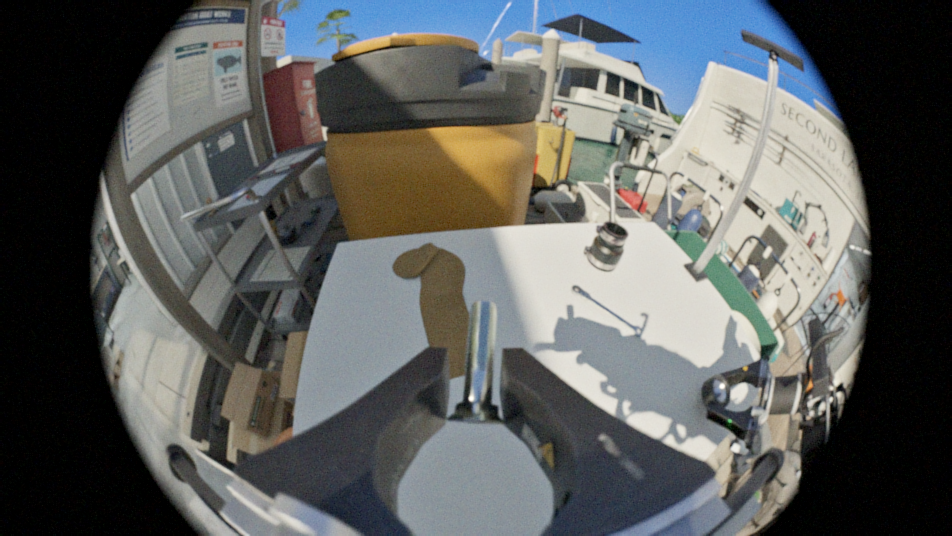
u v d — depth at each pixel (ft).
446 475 0.612
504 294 1.253
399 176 2.071
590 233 1.739
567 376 0.918
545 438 0.184
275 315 3.052
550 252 1.533
